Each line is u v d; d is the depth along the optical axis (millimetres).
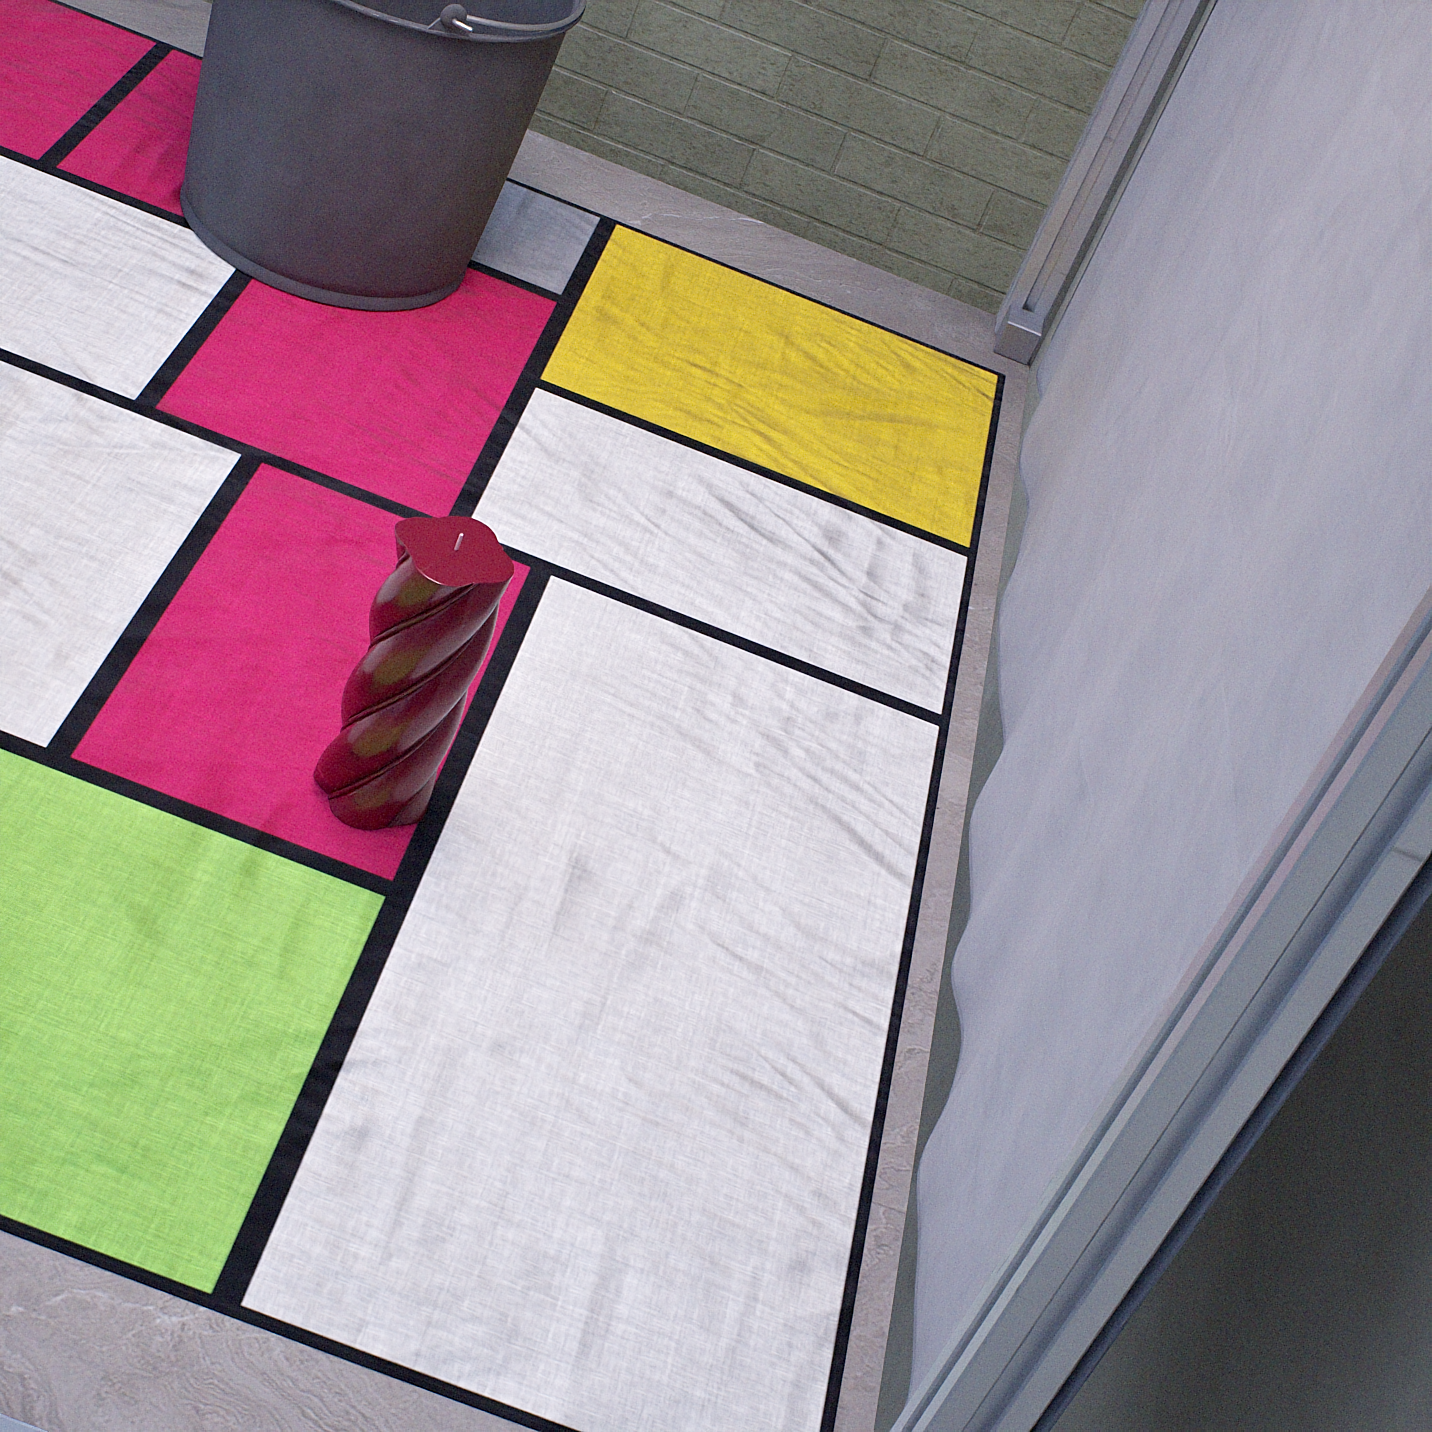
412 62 1950
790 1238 1467
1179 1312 1583
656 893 1662
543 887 1630
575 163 2453
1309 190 1545
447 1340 1330
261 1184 1369
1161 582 1560
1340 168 1496
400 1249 1366
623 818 1710
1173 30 2277
